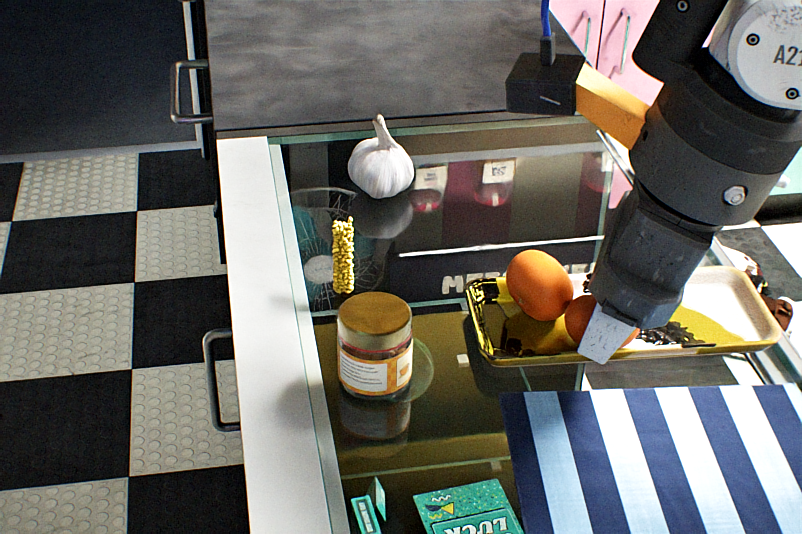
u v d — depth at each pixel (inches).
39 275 96.70
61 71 130.60
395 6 51.13
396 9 50.84
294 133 40.88
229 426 45.76
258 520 25.48
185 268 97.92
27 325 90.90
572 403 28.86
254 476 26.62
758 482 26.61
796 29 21.52
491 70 45.61
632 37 89.84
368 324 28.04
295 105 42.74
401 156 36.49
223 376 86.12
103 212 105.26
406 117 42.19
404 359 28.60
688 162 24.61
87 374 86.02
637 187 26.59
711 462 27.15
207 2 51.23
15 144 115.93
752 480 26.66
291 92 43.66
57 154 114.05
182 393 84.41
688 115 24.25
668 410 28.69
